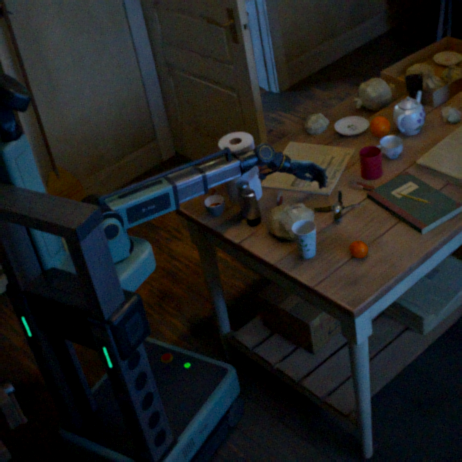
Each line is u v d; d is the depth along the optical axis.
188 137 4.794
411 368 3.385
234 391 3.200
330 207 2.963
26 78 4.086
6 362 3.815
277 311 3.307
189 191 2.779
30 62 4.148
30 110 4.255
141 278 2.733
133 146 4.786
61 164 4.509
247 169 2.862
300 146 3.308
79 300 2.584
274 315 3.342
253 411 3.353
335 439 3.172
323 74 5.472
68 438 3.059
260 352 3.340
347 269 2.706
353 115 3.446
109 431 3.046
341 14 5.496
